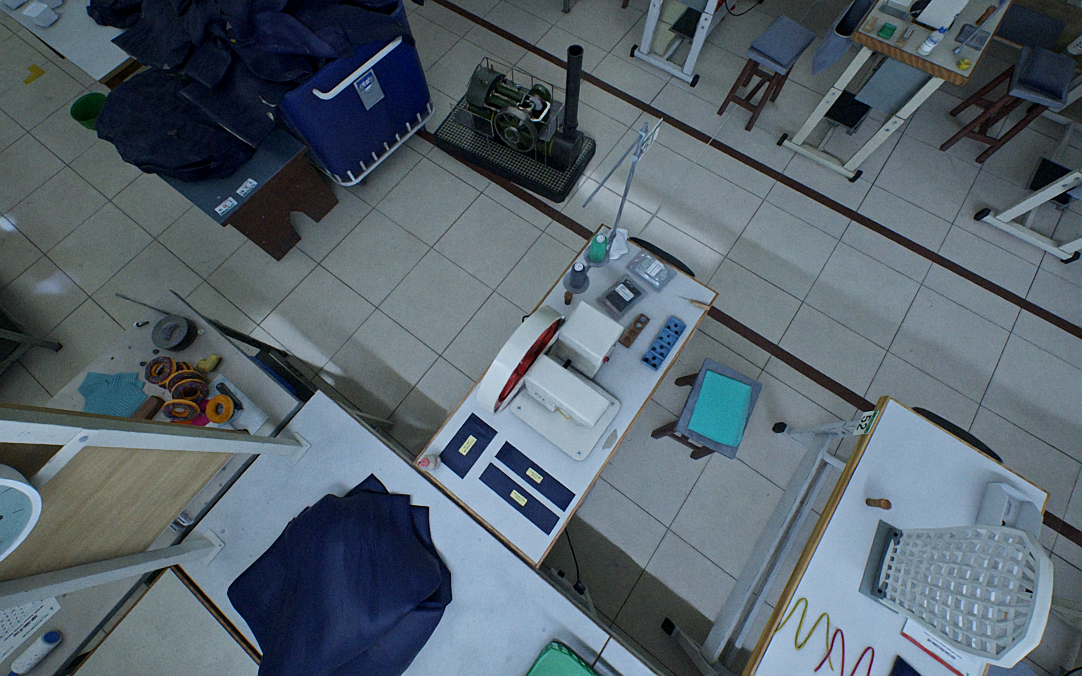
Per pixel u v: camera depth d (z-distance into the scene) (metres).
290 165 2.187
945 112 2.750
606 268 1.640
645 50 2.882
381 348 2.354
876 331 2.298
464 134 2.709
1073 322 2.281
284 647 1.082
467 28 3.126
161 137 2.046
